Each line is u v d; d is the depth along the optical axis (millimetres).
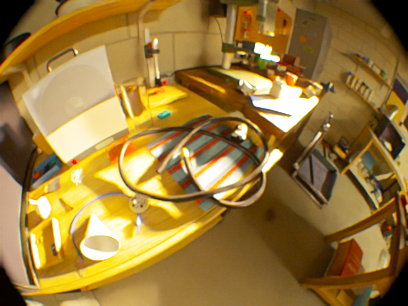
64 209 191
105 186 250
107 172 274
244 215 1029
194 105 473
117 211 219
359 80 731
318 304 323
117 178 267
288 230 916
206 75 585
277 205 1079
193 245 863
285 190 1179
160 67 576
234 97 430
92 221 172
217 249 848
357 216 844
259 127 434
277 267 714
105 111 263
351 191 1108
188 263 769
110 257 158
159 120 407
